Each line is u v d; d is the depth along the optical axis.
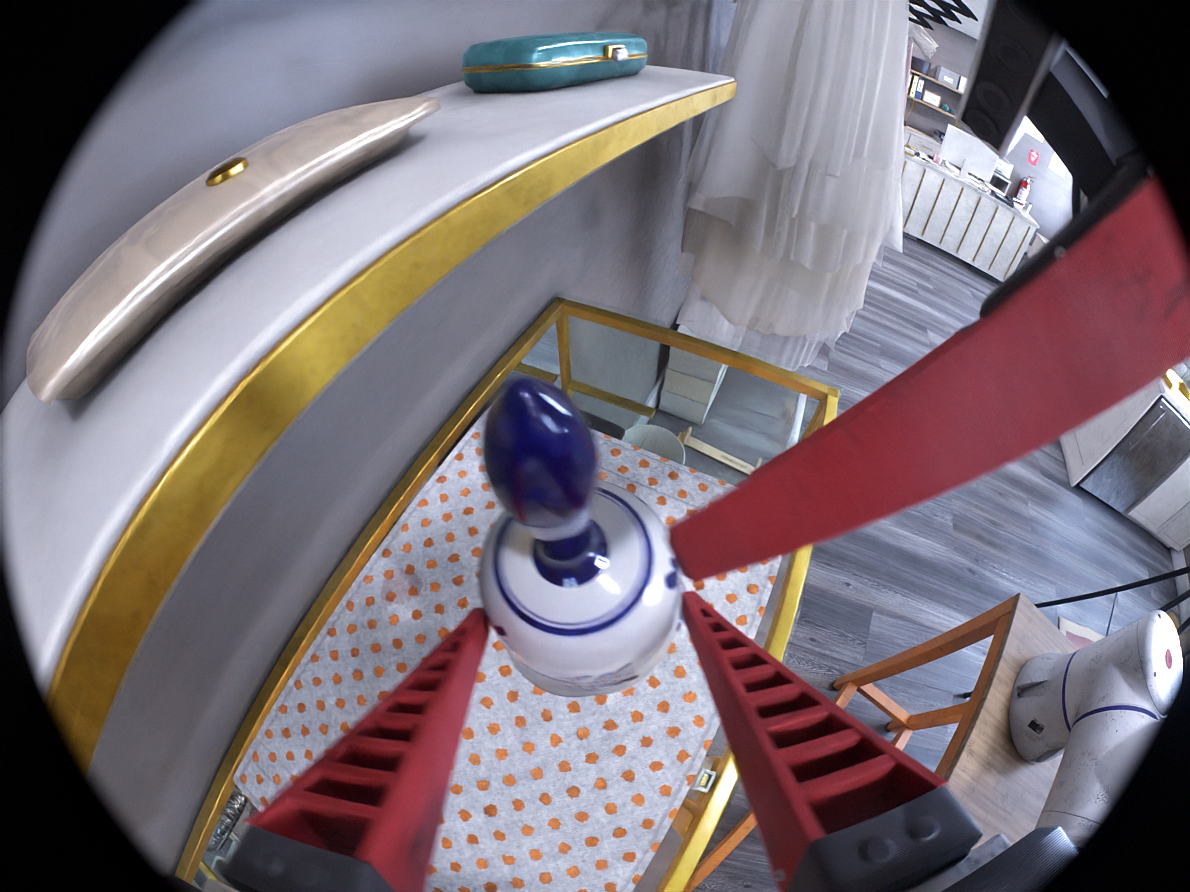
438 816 0.065
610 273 0.912
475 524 0.471
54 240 0.083
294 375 0.093
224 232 0.095
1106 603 1.218
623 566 0.107
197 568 0.262
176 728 0.232
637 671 0.136
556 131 0.166
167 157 0.134
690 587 0.435
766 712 0.078
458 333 0.527
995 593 1.347
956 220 2.783
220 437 0.076
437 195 0.122
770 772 0.058
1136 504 1.359
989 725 0.431
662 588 0.112
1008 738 0.409
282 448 0.332
